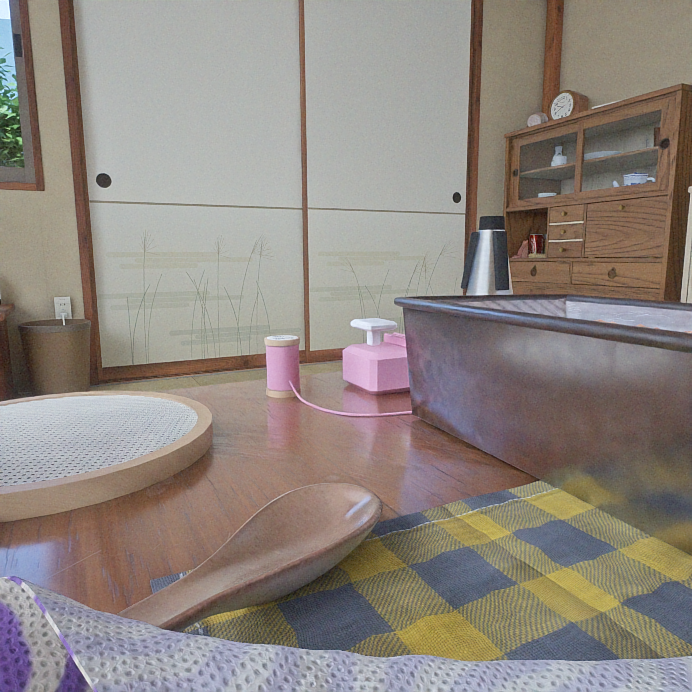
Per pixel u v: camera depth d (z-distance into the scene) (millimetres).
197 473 246
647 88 2441
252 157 2324
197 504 215
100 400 334
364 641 137
